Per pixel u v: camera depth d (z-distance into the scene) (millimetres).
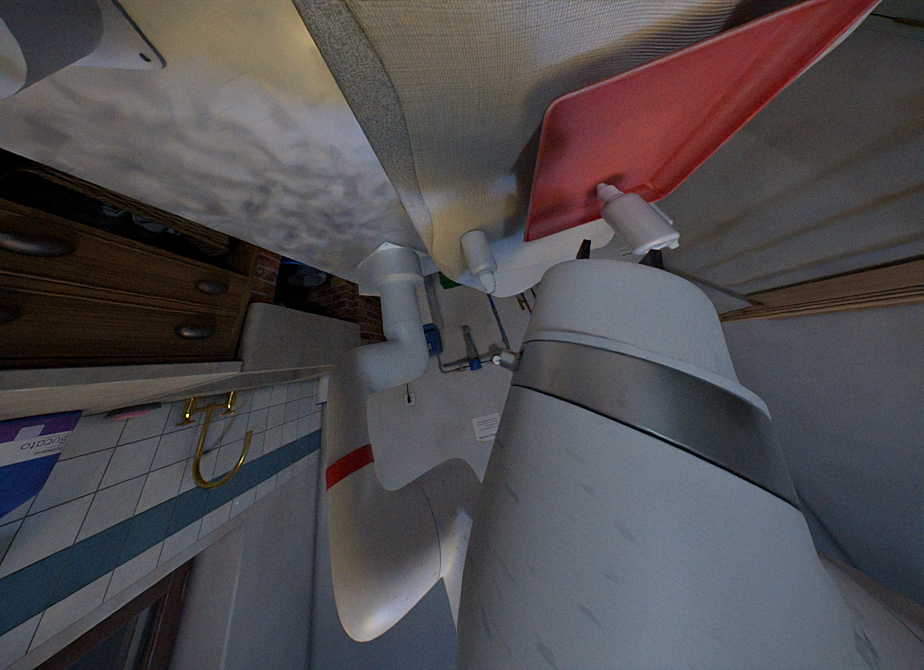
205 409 1025
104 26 138
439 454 1509
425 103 131
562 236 364
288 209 308
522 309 1833
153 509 830
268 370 802
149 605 869
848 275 816
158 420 908
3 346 380
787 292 984
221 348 697
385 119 135
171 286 624
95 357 470
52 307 436
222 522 1001
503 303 1961
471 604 51
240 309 792
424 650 1129
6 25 95
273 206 297
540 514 51
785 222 938
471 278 447
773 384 1148
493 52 116
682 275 1441
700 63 136
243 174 248
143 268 579
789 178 892
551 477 55
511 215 268
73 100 166
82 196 628
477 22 104
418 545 203
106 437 779
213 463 1032
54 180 519
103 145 195
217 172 239
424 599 1210
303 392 1635
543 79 134
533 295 1887
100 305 493
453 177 189
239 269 892
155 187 238
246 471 1147
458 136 156
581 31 116
